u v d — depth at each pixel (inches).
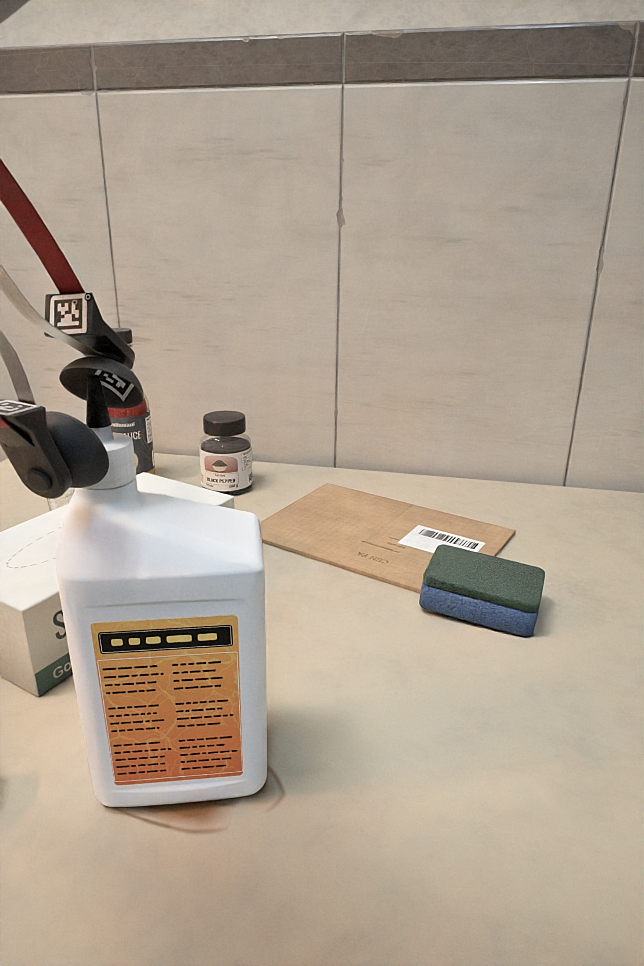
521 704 18.04
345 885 13.10
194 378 35.30
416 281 31.18
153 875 13.26
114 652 12.99
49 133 32.10
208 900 12.79
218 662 13.37
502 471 33.74
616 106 27.05
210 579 12.59
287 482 32.85
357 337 32.73
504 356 31.63
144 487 24.71
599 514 29.64
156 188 32.04
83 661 13.01
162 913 12.54
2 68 31.42
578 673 19.28
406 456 34.50
